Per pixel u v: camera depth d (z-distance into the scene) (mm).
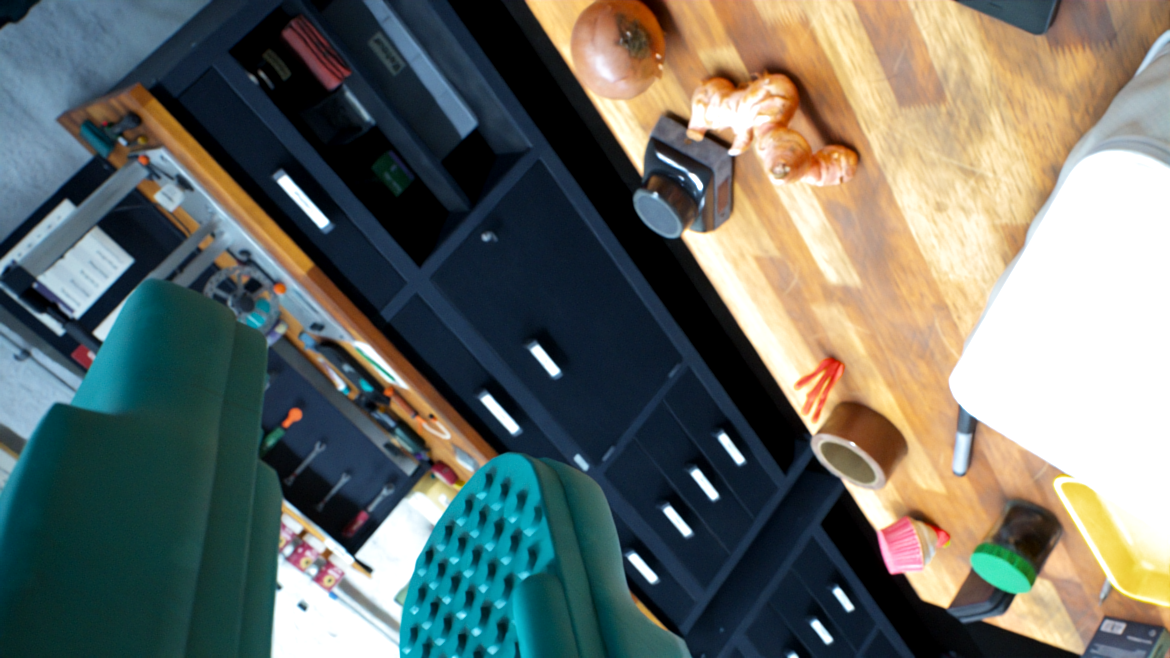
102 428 68
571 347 2613
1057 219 565
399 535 3206
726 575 3141
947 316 884
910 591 3890
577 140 2731
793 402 1202
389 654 3173
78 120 2249
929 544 1219
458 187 2381
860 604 3609
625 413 2767
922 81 690
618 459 2783
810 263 947
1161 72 532
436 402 2365
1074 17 583
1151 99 520
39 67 2402
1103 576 1082
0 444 2334
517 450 2570
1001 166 707
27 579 56
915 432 1081
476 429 2482
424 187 2462
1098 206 536
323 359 2720
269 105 2038
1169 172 497
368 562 3129
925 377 983
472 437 2444
